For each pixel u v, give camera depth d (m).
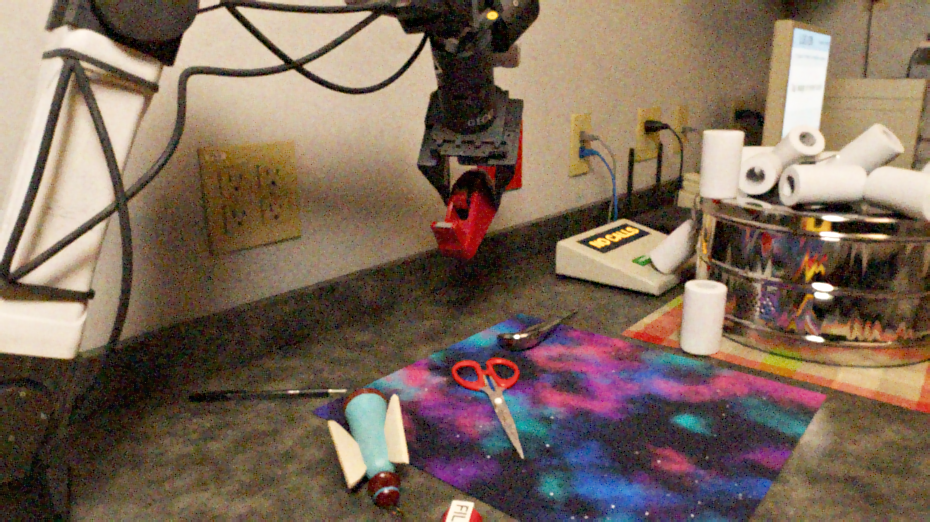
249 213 0.696
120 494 0.479
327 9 0.447
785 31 1.433
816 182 0.659
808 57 1.568
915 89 1.706
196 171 0.649
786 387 0.631
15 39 0.510
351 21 0.762
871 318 0.648
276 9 0.419
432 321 0.823
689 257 0.901
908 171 0.626
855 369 0.667
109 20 0.357
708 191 0.736
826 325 0.662
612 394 0.623
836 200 0.668
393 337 0.773
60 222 0.378
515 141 0.666
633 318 0.824
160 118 0.612
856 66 1.966
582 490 0.478
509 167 0.655
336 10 0.453
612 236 1.038
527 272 1.027
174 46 0.394
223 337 0.684
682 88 1.530
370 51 0.792
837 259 0.642
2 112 0.513
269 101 0.698
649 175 1.472
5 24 0.503
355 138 0.799
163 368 0.638
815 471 0.497
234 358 0.698
